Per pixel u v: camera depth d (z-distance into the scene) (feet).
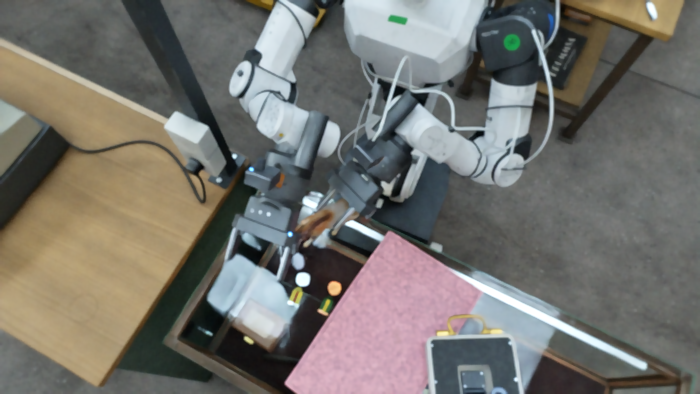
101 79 8.301
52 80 4.697
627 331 6.779
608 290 6.984
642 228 7.317
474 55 7.255
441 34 3.209
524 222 7.357
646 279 7.040
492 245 7.229
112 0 8.916
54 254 4.076
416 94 4.254
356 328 3.840
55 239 4.123
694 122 7.966
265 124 2.890
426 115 3.107
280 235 2.839
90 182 4.311
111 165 4.370
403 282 3.970
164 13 2.635
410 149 3.204
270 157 2.831
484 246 7.224
